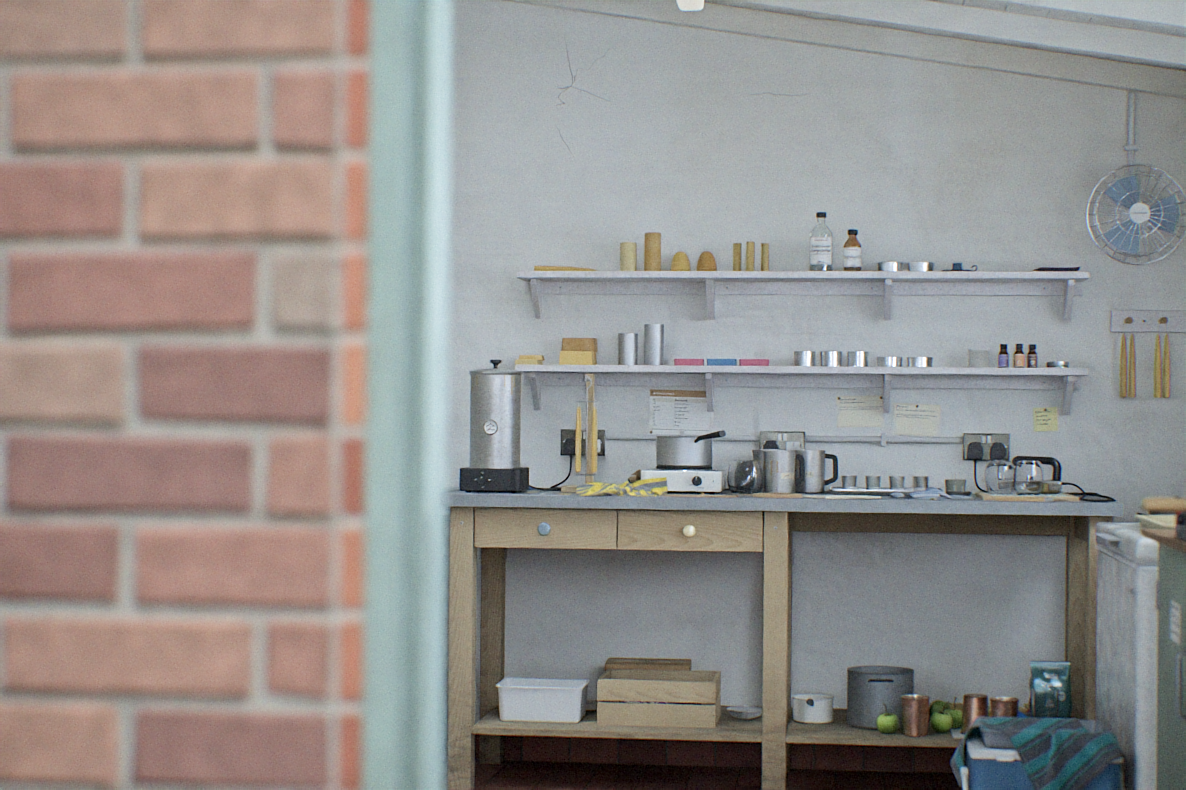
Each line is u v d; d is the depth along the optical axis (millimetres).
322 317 1683
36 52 1716
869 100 6706
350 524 1687
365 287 1687
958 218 6668
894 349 6688
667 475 6374
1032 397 6634
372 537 1684
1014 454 6639
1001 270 6650
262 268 1695
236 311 1693
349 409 1688
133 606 1705
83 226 1710
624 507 6130
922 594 6668
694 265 6768
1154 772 5021
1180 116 6588
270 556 1688
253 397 1691
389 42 1686
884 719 6138
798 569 6716
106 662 1702
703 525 6133
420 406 1731
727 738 6117
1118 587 5391
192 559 1695
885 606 6681
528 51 6841
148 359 1700
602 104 6810
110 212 1707
